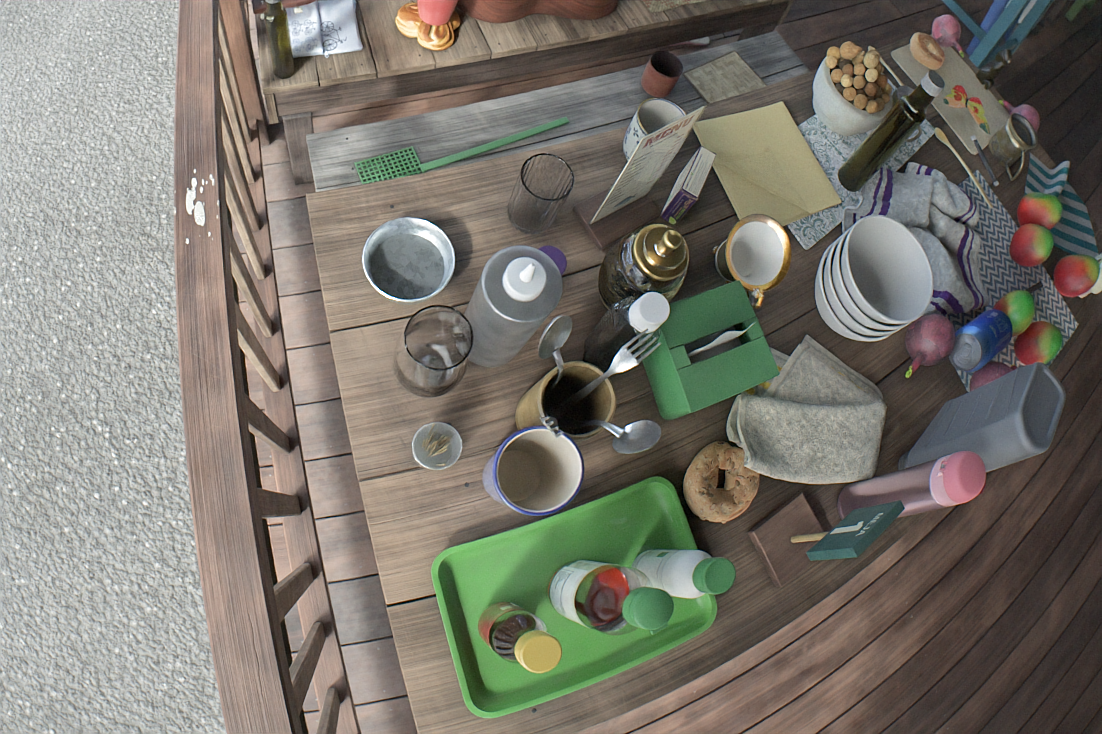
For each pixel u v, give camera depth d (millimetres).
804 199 691
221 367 521
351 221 717
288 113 1368
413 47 1385
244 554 380
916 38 892
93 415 1064
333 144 1158
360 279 658
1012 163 670
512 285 468
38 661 609
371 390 557
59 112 1729
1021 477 645
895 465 396
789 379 496
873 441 403
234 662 300
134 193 1529
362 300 638
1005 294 511
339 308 630
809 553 305
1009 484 649
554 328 465
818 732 389
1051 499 550
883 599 581
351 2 1482
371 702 633
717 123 800
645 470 467
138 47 1951
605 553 402
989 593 458
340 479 1001
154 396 1117
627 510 434
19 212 1451
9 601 698
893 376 481
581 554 405
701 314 527
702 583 280
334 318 621
